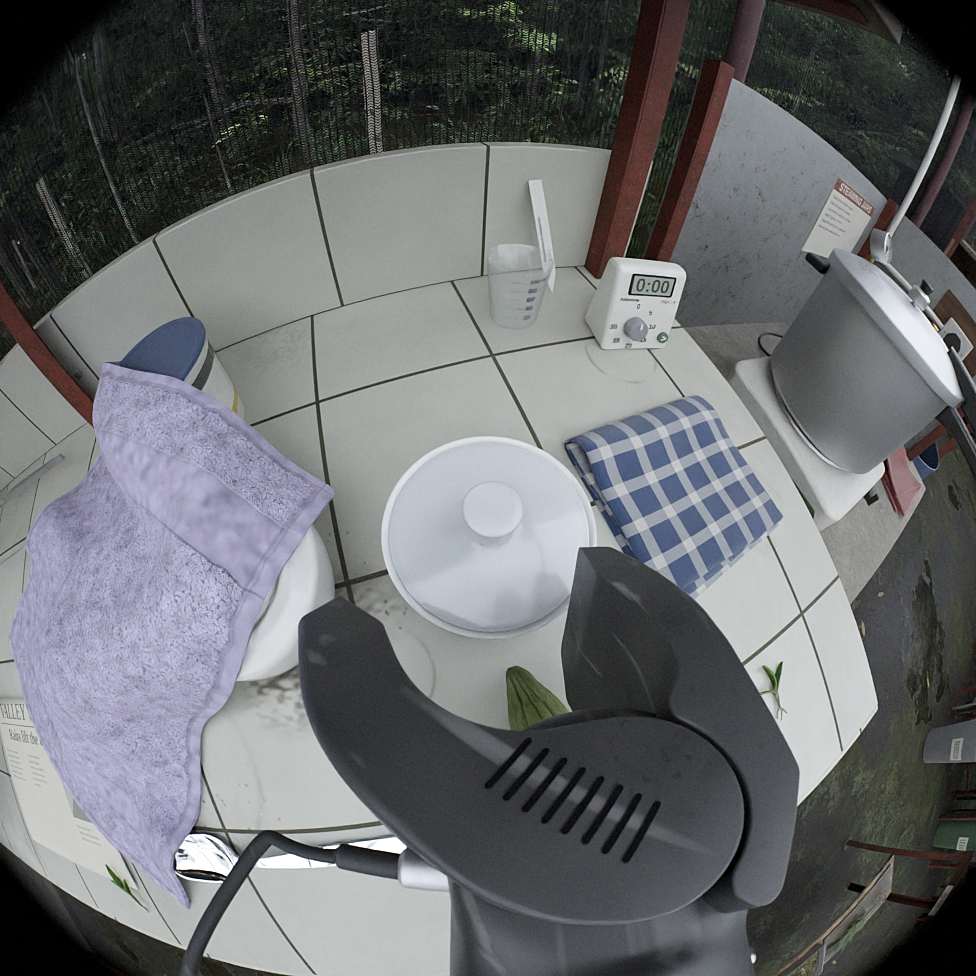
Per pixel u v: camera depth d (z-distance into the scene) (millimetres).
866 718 167
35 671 126
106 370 161
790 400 385
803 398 361
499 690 195
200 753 151
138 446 154
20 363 142
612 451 250
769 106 194
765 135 239
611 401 296
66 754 90
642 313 294
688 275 473
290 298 302
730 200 346
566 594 159
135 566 141
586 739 57
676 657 74
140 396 163
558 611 155
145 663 113
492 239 330
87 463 240
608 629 109
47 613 105
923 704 745
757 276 504
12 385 146
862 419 290
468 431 274
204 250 213
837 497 359
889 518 437
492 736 58
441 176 251
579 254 377
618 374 311
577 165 270
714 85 172
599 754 54
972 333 246
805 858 529
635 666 96
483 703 191
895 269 397
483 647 207
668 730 56
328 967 74
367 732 58
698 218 372
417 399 285
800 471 383
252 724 169
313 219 243
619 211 302
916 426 240
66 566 169
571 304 354
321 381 291
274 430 267
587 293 367
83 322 179
